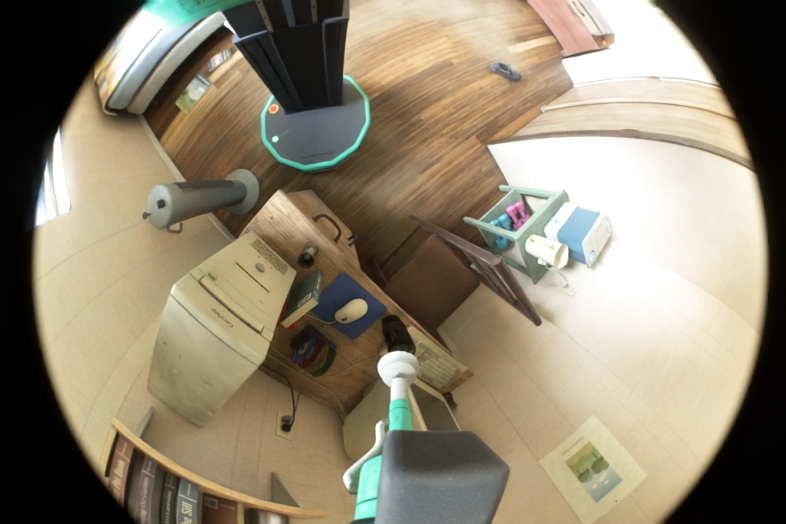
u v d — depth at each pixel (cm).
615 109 64.2
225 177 100.2
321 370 63.2
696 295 32.6
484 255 67.6
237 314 28.8
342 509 42.3
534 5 72.9
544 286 109.9
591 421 48.3
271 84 49.3
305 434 63.7
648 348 46.4
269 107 75.6
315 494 42.2
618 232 79.3
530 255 104.2
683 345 31.0
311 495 40.9
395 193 133.1
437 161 131.7
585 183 82.8
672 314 42.4
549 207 97.0
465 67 108.6
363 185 126.5
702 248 26.5
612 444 34.7
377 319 73.1
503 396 84.1
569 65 111.0
